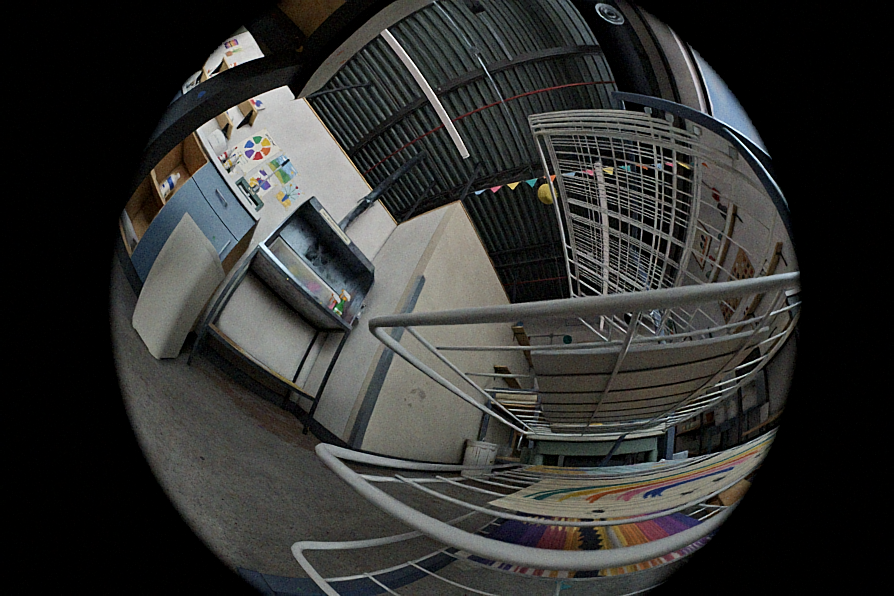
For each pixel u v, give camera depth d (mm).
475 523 521
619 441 390
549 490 126
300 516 220
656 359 100
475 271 2346
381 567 167
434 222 2105
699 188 153
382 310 1533
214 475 119
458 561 249
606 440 538
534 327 5674
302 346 1521
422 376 1457
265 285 1240
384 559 199
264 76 92
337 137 3006
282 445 574
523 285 5193
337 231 1470
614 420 264
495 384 2589
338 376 1310
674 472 93
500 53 1524
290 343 1427
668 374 111
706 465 55
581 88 1603
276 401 1215
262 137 1018
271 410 971
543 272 4627
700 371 95
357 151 3214
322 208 1344
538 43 1219
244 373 1026
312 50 120
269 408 982
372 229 2300
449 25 1185
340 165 1876
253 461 305
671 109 123
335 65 189
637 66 574
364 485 68
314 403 1059
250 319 1138
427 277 1612
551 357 130
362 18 92
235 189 654
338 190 1885
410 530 376
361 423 978
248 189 883
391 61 1767
